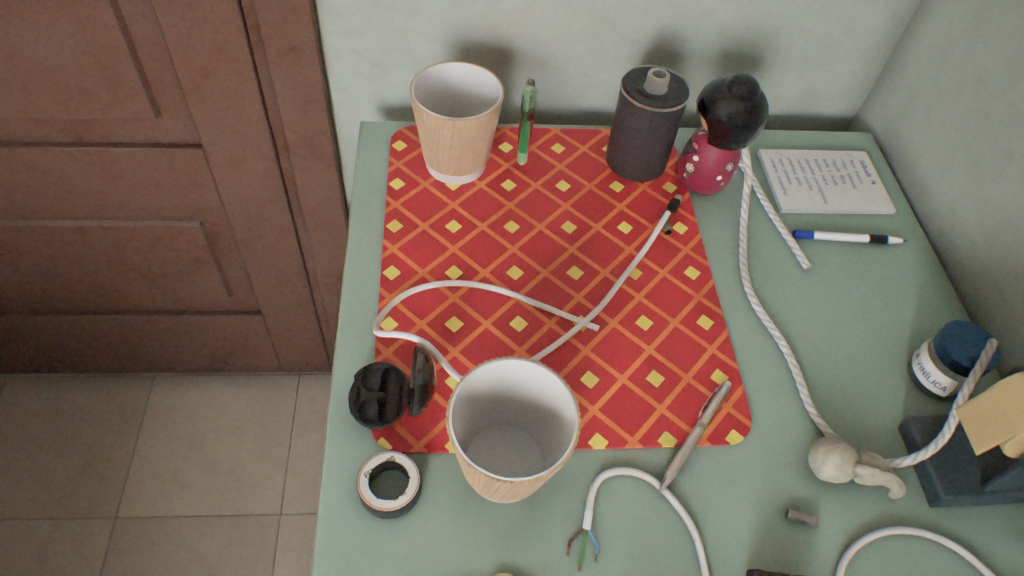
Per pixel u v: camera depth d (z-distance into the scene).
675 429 0.668
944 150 0.837
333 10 0.843
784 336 0.747
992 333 0.761
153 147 0.997
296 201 1.093
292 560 1.279
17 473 1.331
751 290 0.771
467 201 0.825
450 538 0.594
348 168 1.048
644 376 0.700
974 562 0.608
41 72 0.889
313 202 1.077
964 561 0.614
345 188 1.080
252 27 0.852
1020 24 0.720
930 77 0.861
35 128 0.967
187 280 1.242
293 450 1.405
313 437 1.425
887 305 0.784
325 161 1.013
